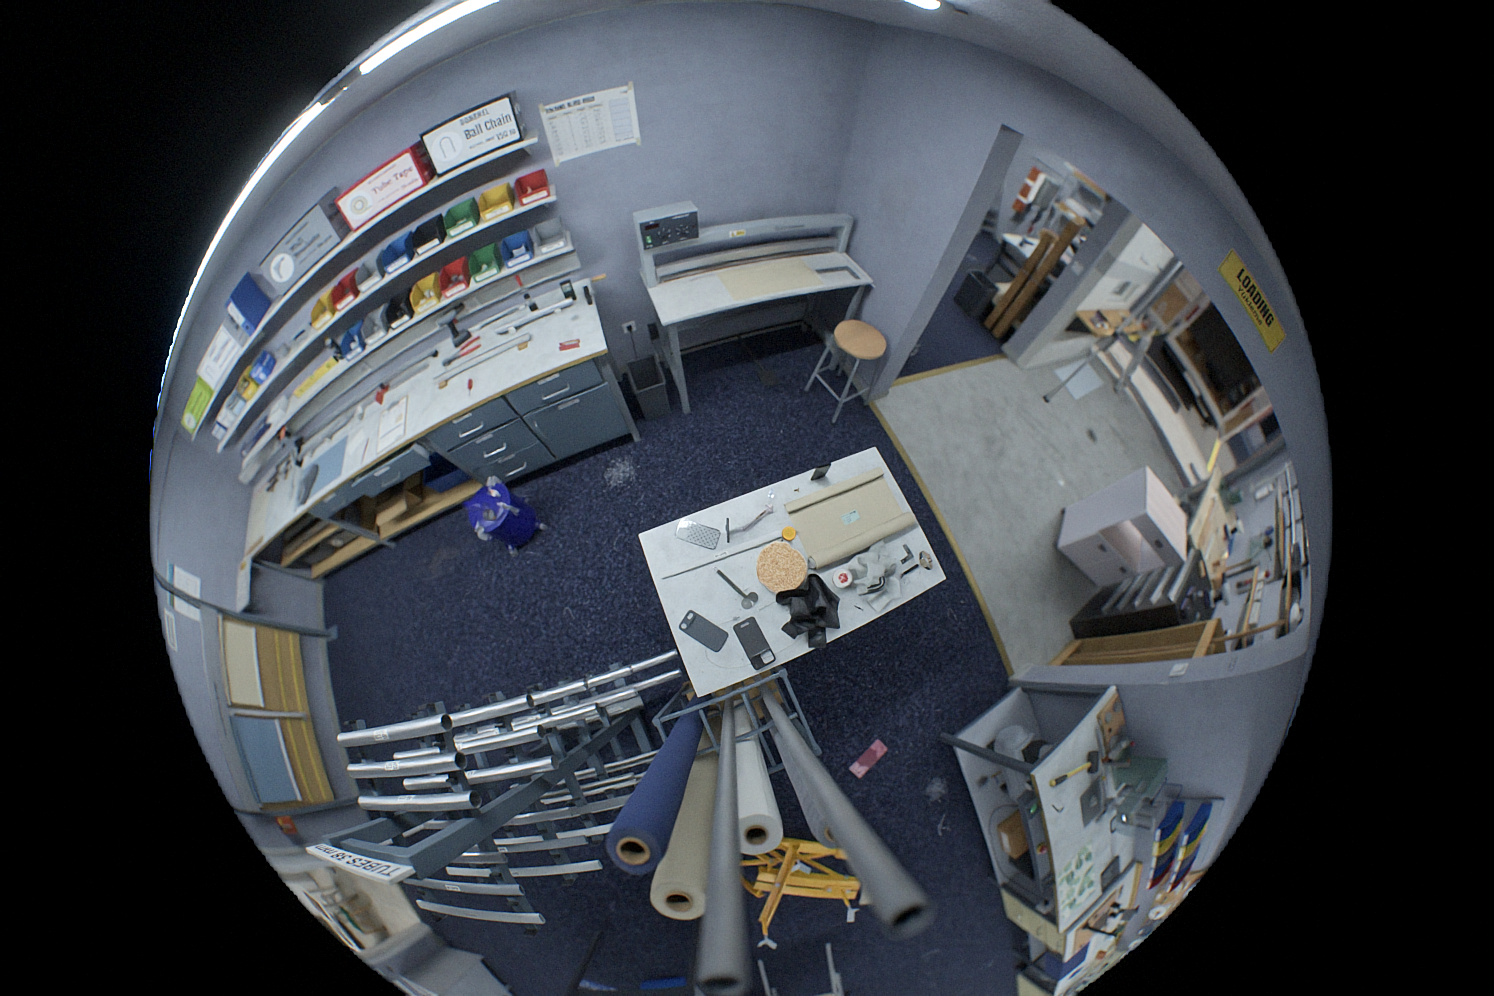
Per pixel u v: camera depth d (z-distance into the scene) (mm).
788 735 640
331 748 1224
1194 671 619
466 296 1403
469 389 1389
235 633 684
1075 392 2768
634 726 1675
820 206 1776
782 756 852
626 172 1242
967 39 394
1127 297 2045
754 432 2384
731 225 1559
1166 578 1303
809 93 1053
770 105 1095
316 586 1733
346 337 1085
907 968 992
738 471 2277
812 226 1652
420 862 252
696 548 1218
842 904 1303
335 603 1779
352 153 402
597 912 1224
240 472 991
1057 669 1531
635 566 2042
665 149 1197
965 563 2091
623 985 936
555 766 689
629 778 1073
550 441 1901
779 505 1282
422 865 251
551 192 1095
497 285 1439
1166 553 1305
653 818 414
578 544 2075
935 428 2462
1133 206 426
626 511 2160
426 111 493
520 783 666
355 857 186
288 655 1164
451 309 1349
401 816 430
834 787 375
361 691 1572
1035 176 2554
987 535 2169
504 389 1409
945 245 1272
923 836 1466
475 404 1390
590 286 1668
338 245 630
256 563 1105
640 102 929
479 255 1261
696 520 1253
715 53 778
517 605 1921
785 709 1608
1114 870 569
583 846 1414
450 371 1397
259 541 1021
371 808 368
